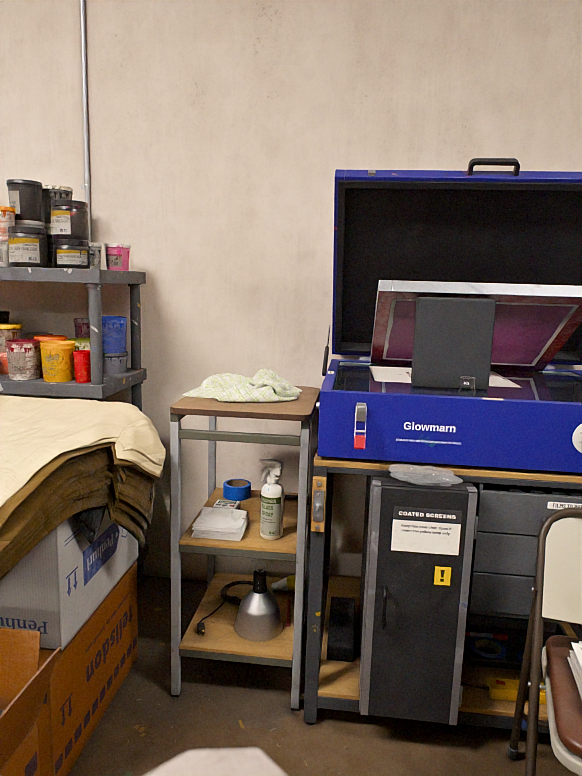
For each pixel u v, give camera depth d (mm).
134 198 2299
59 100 2271
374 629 1564
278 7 2123
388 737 1687
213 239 2289
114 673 1807
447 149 2135
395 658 1571
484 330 1617
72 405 1756
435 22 2071
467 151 2128
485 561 1574
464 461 1537
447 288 1673
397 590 1538
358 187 1754
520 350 1956
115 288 2368
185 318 2355
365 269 1999
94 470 1449
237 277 2303
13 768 1097
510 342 1910
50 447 1386
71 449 1395
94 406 1739
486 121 2104
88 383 1980
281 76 2161
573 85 2052
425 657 1560
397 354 2067
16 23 2242
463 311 1615
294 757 1605
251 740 1660
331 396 1550
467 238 1877
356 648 1907
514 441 1513
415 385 1665
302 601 1717
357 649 1902
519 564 1564
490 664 1825
